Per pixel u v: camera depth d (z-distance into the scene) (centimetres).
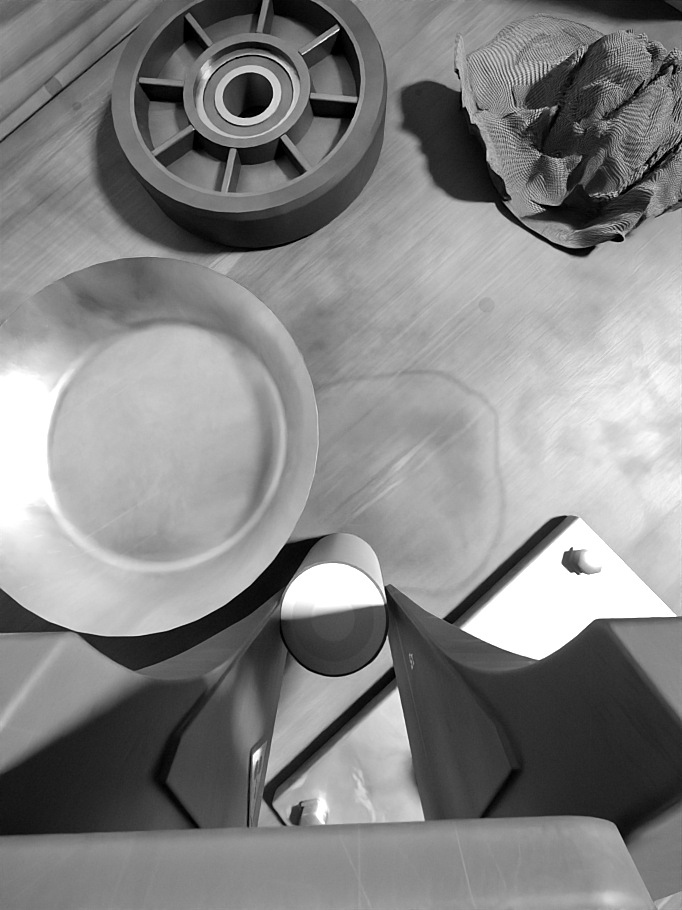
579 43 17.3
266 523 13.8
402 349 16.4
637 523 15.0
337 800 13.8
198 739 5.0
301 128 15.9
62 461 15.6
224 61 16.4
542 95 17.0
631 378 15.7
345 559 11.1
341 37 16.2
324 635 10.6
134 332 16.0
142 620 12.4
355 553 12.4
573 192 15.3
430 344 16.4
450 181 17.2
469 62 17.7
